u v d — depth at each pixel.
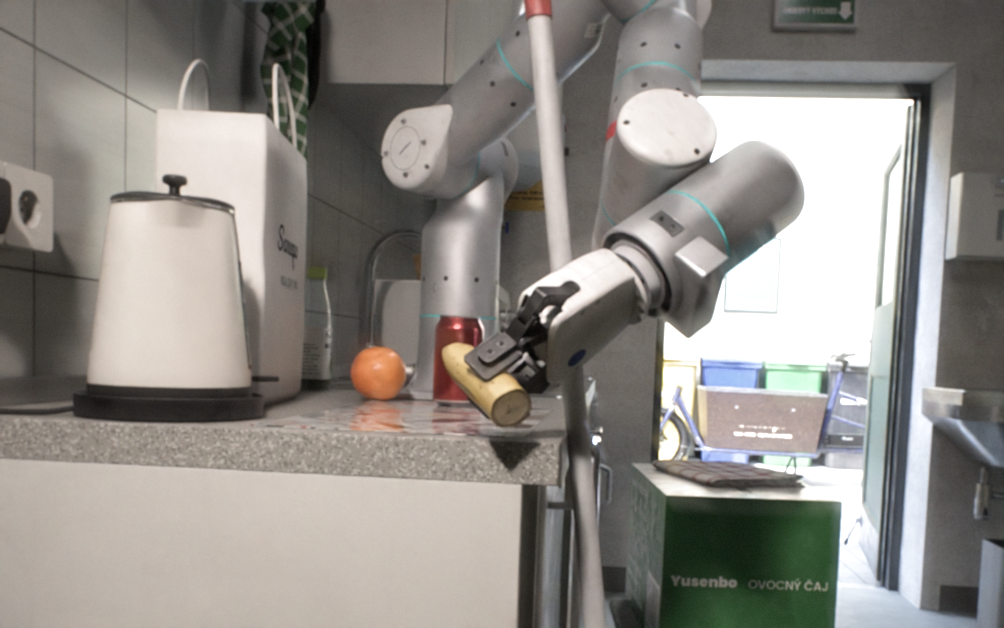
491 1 2.366
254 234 1.084
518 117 1.339
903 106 8.451
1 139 0.997
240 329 0.945
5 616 0.874
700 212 0.854
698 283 0.825
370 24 1.882
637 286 0.833
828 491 6.751
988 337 3.485
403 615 0.842
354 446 0.836
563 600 1.654
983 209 3.338
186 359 0.891
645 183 0.920
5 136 1.003
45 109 1.071
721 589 1.274
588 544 0.929
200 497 0.851
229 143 1.072
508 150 1.486
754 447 6.820
